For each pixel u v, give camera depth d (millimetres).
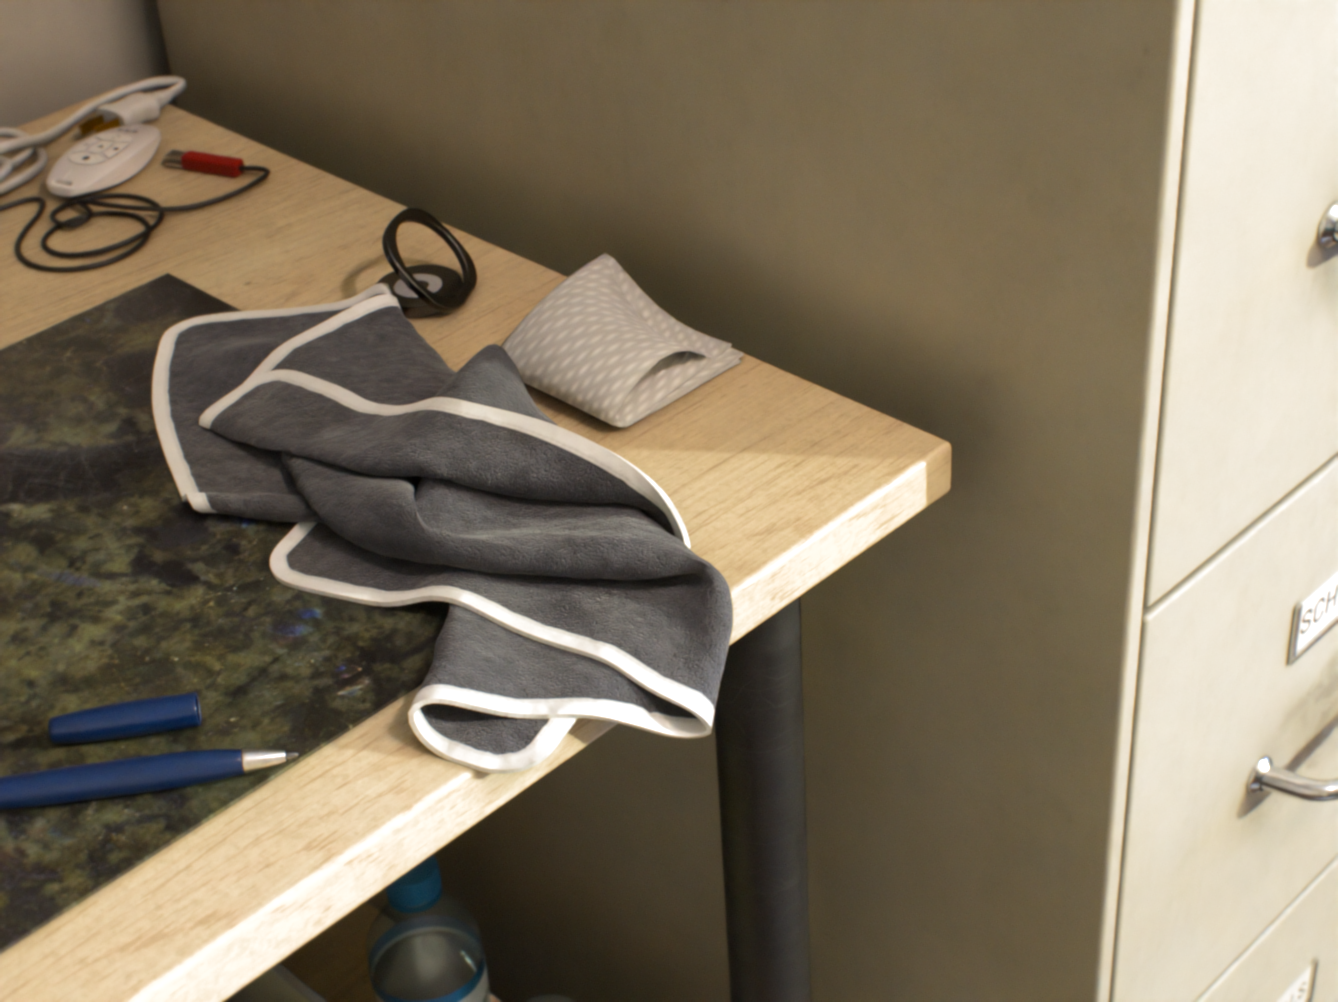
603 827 1297
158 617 812
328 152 1178
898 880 1104
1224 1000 1164
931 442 884
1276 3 799
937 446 881
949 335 901
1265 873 1137
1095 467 876
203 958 671
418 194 1134
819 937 1181
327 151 1178
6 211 1111
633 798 1256
